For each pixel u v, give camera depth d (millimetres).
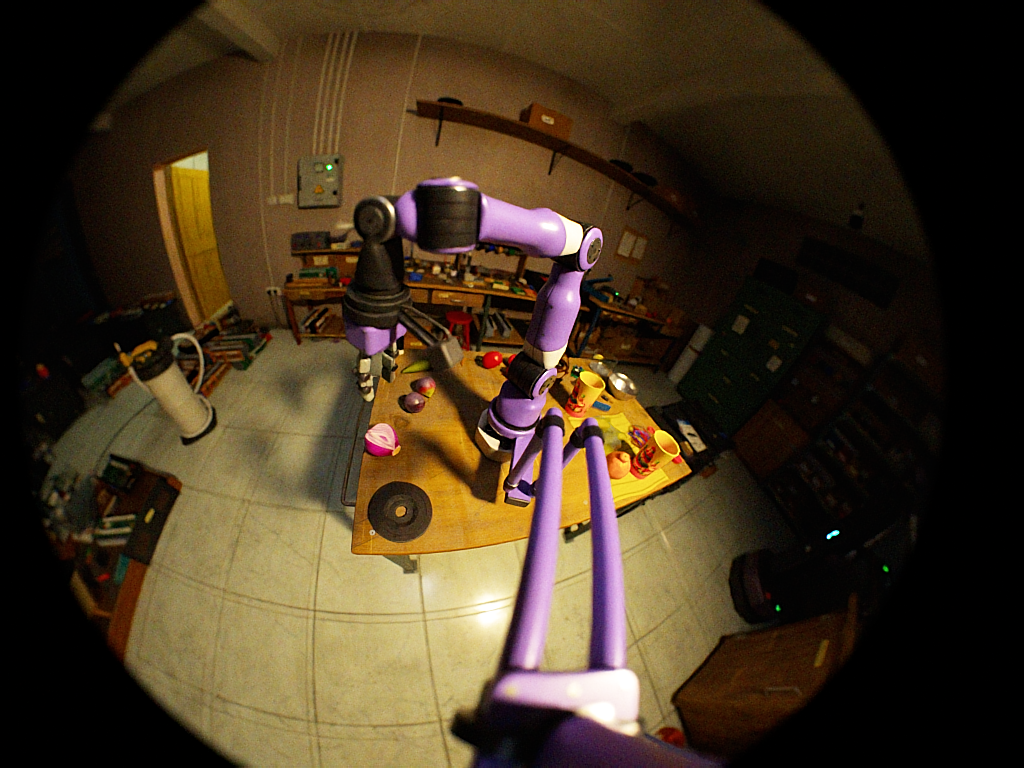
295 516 805
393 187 1577
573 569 875
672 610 623
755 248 1572
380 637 507
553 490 130
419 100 948
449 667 459
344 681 310
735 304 1775
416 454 445
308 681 255
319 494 943
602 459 165
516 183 1760
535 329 331
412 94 1053
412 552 290
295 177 1251
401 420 509
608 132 1423
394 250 169
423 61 848
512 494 326
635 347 2900
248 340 1462
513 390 420
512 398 418
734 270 1948
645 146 1499
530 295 1824
